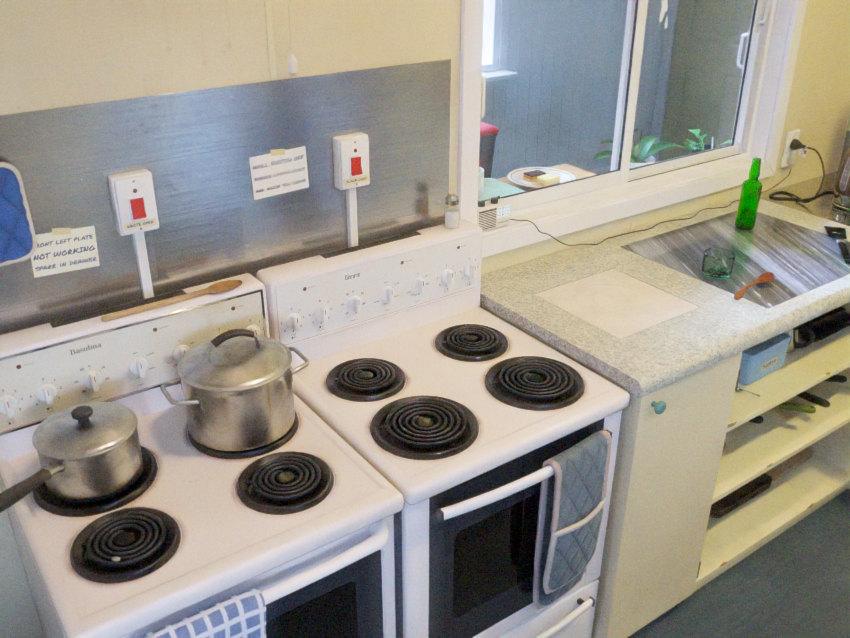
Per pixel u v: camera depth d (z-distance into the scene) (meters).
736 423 2.221
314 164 1.886
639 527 2.079
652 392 1.879
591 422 1.784
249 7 1.671
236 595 1.379
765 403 2.301
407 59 1.934
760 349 2.377
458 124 2.093
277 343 1.697
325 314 1.898
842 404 2.737
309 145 1.860
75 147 1.569
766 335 2.065
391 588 1.653
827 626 2.366
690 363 1.911
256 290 1.795
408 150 2.024
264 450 1.631
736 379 2.087
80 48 1.516
